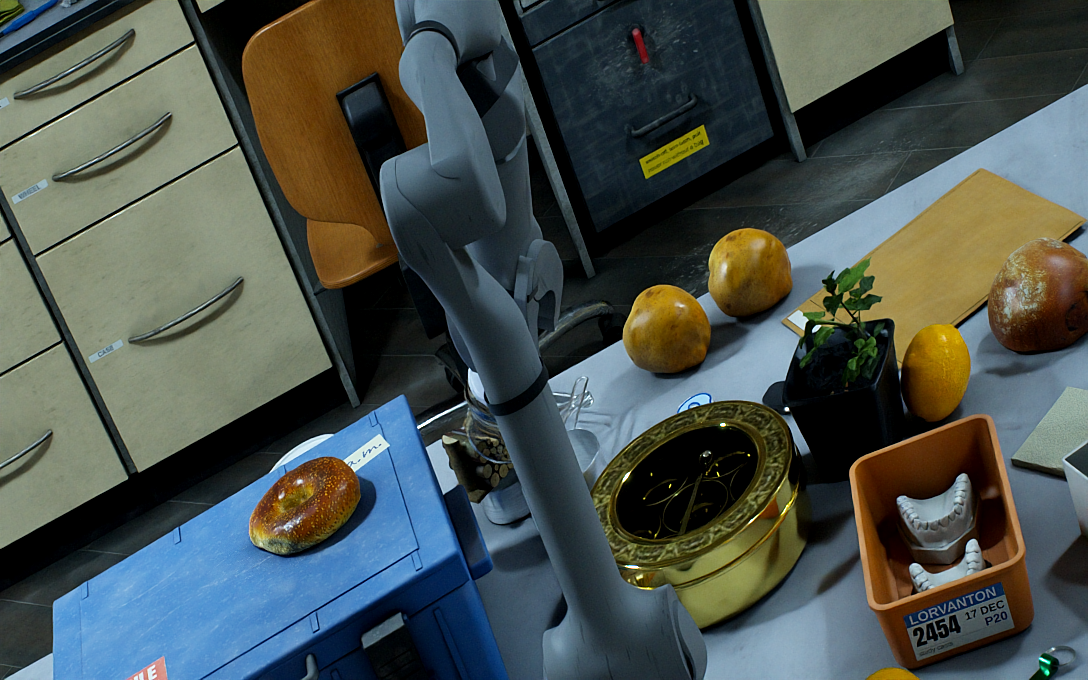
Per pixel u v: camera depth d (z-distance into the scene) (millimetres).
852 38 4123
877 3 4106
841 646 1610
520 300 1676
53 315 4120
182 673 1661
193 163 3978
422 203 1352
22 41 3819
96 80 3888
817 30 4104
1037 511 1633
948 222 2004
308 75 3249
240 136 3997
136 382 4119
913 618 1524
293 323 4132
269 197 4051
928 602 1517
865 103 4245
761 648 1650
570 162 4166
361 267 3498
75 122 3909
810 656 1617
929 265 1961
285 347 4148
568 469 1452
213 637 1682
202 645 1680
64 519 4264
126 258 4023
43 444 4132
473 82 1563
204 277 4065
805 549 1723
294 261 4108
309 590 1674
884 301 1951
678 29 4100
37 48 3827
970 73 4199
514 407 1422
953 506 1633
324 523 1710
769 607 1685
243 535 1790
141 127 3935
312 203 3357
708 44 4123
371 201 3359
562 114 4122
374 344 4429
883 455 1669
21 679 2125
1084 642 1499
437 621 1641
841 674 1585
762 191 4198
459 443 1914
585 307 3886
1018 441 1711
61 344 4064
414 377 4234
